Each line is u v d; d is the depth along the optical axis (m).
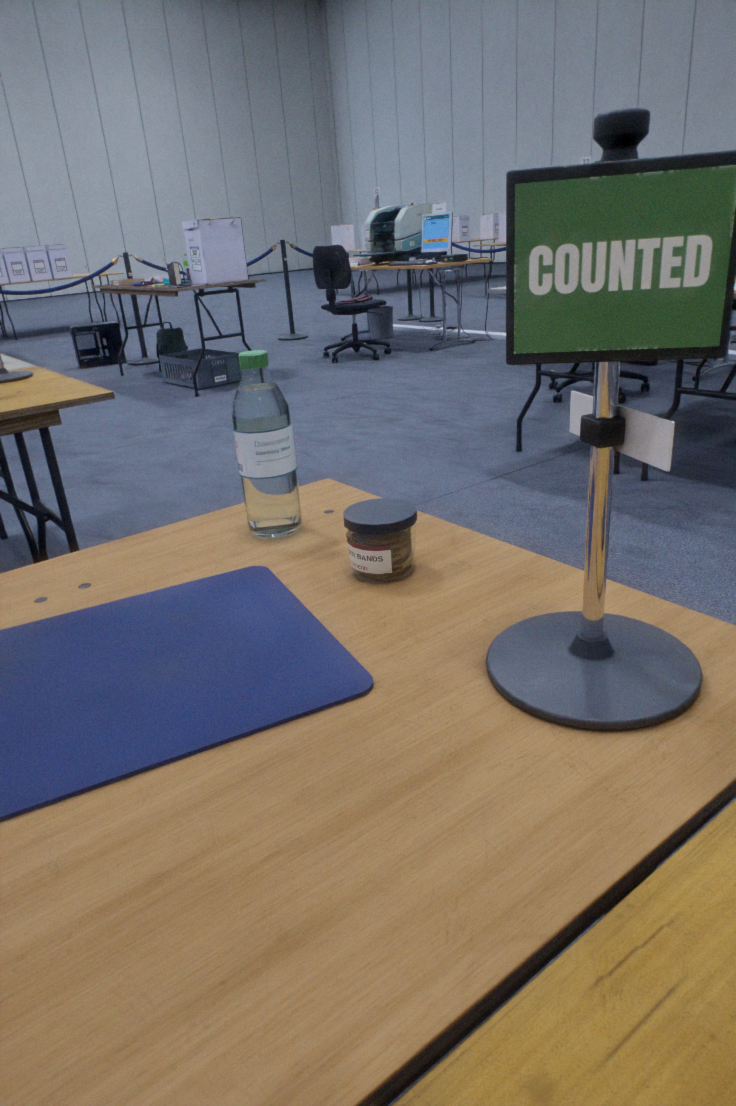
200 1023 0.328
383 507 0.729
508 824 0.423
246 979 0.346
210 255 5.218
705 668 0.551
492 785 0.453
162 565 0.800
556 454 3.514
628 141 0.410
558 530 2.665
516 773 0.462
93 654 0.627
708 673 0.545
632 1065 0.299
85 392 1.814
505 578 0.713
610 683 0.520
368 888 0.389
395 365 6.094
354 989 0.338
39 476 3.790
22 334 10.714
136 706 0.551
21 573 0.807
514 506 2.918
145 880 0.404
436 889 0.385
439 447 3.764
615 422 0.473
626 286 0.415
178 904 0.388
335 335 8.133
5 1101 0.304
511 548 0.777
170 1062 0.313
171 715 0.538
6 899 0.399
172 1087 0.304
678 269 0.406
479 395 4.821
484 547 0.784
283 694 0.552
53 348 8.864
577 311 0.426
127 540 0.876
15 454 4.247
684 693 0.509
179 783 0.475
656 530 2.603
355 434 4.123
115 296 17.677
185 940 0.368
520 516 2.816
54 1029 0.330
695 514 2.713
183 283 5.631
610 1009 0.321
